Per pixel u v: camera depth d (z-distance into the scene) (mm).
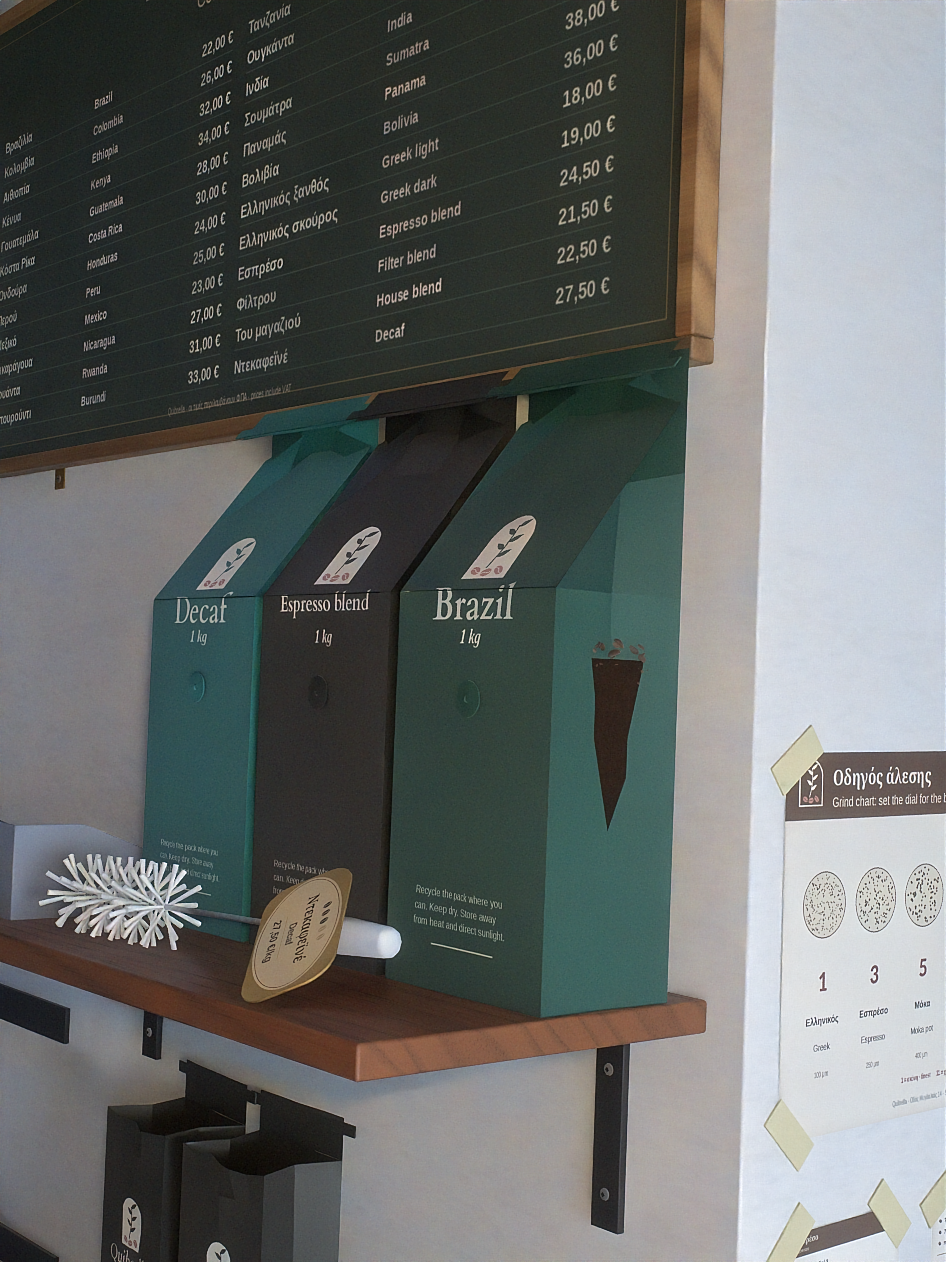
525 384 1010
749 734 929
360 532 1063
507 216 1088
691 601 966
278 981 879
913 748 1014
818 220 961
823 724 962
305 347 1256
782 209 942
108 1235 1253
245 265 1325
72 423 1534
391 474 1095
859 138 984
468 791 923
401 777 967
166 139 1430
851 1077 974
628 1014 900
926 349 1024
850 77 980
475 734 919
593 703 897
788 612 944
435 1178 1112
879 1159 992
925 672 1021
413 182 1166
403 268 1169
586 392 1001
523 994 879
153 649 1189
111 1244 1249
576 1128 1015
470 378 1069
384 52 1199
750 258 946
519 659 895
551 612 878
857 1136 979
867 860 985
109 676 1481
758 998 927
